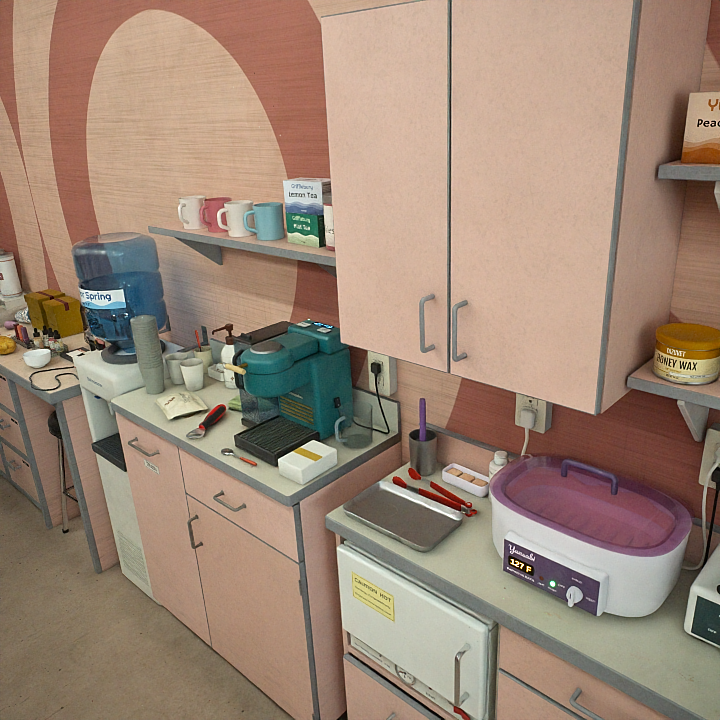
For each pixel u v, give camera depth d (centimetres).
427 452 163.7
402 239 122.4
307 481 158.3
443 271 118.1
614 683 109.1
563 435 145.5
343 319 140.3
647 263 107.2
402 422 179.7
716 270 113.9
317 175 173.4
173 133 212.4
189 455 184.6
